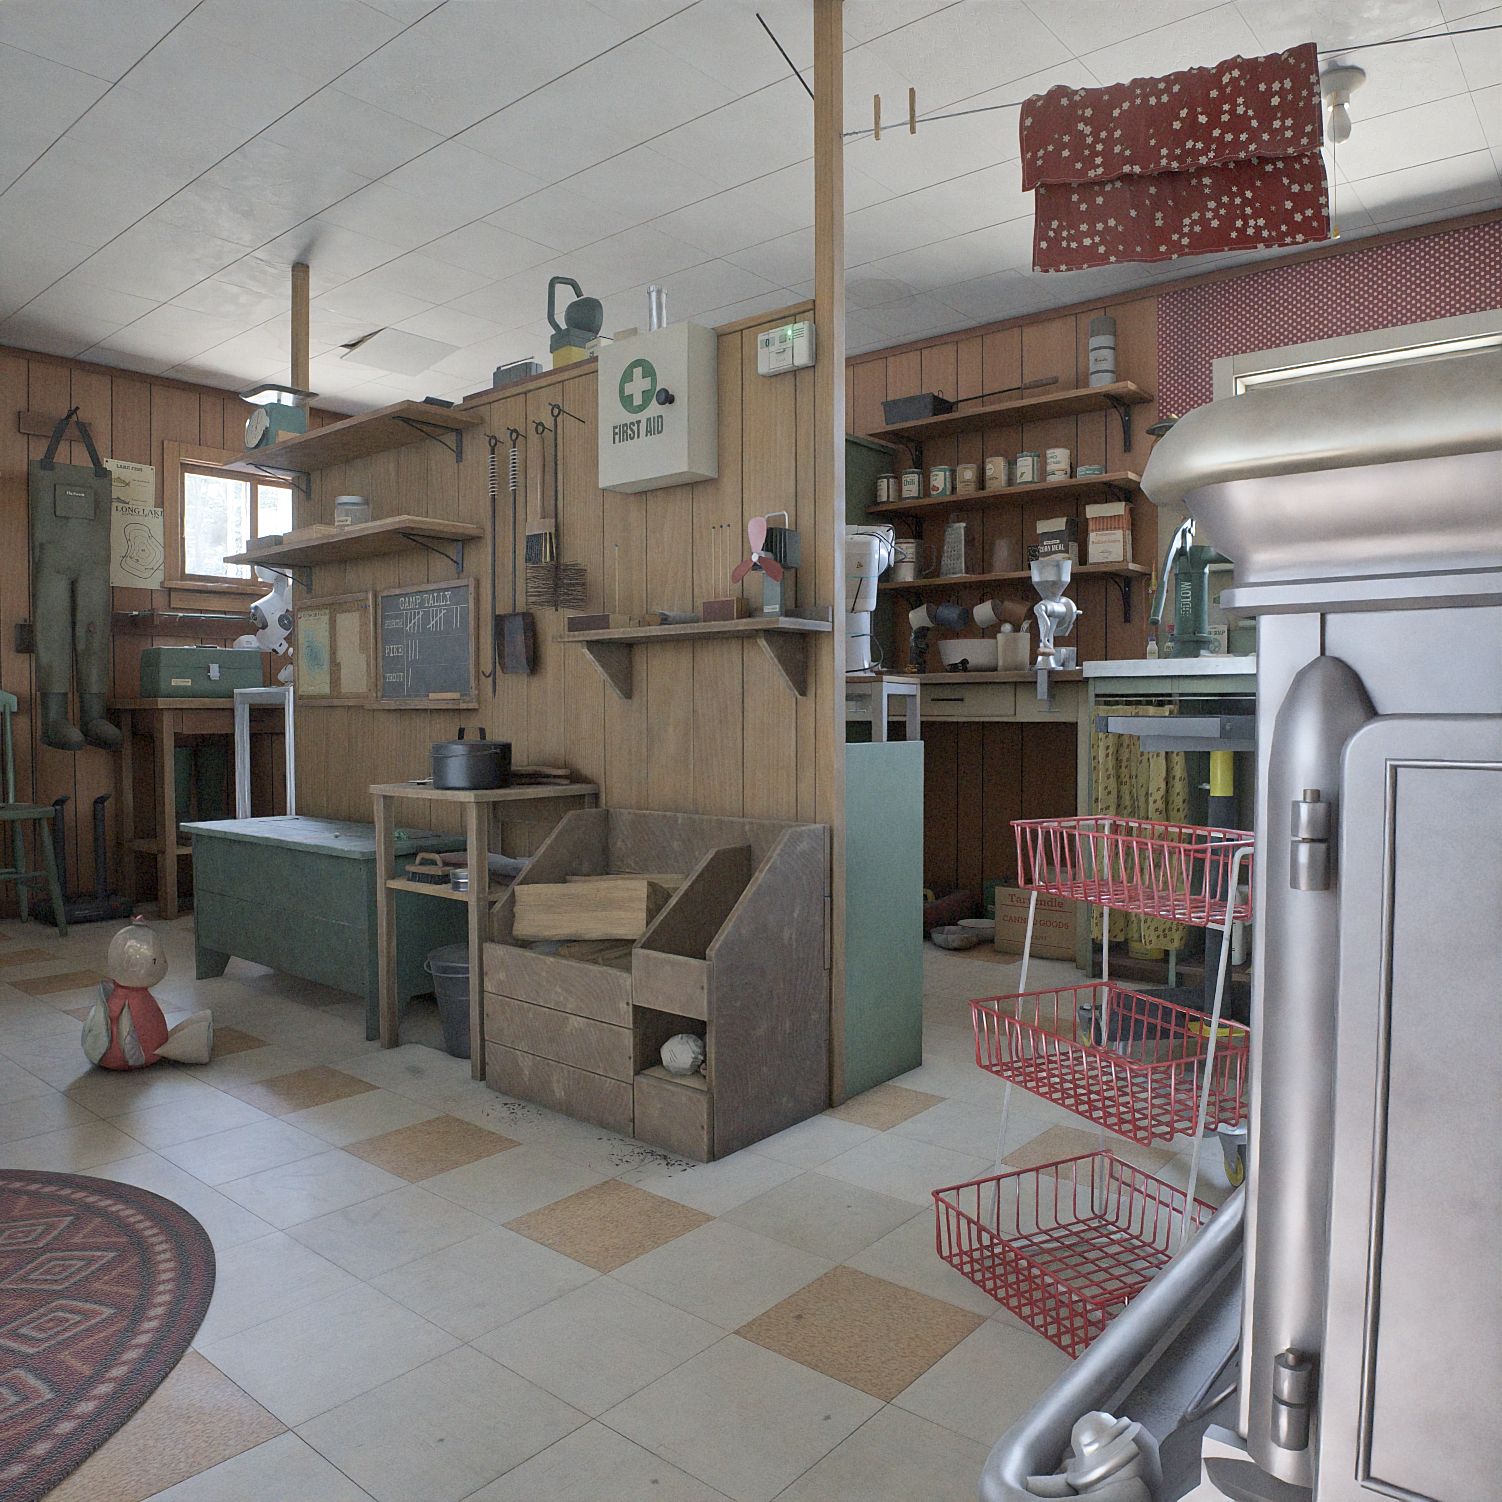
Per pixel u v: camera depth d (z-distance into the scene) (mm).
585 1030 2084
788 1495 1076
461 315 3876
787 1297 1459
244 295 3644
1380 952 448
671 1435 1170
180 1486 1073
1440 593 453
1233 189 1894
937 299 3746
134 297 3633
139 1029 2361
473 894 2317
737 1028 1948
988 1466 609
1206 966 2346
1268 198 1865
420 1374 1278
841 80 2122
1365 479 457
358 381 4639
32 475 4001
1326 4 2108
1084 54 2306
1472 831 427
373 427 2821
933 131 2635
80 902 4084
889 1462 1124
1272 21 2170
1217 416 488
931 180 2887
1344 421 449
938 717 3615
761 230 3199
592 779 2577
